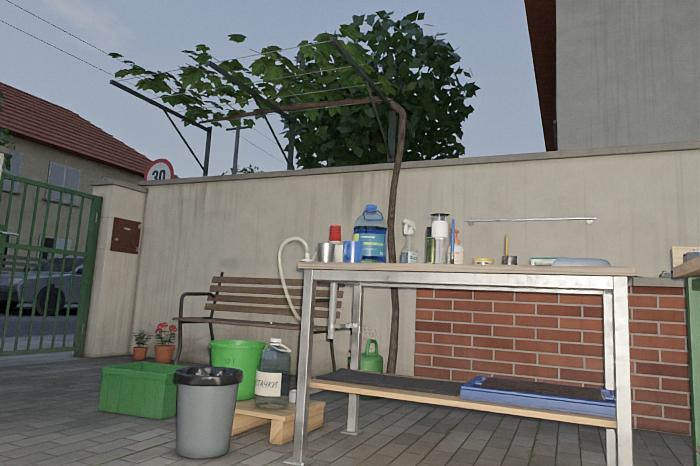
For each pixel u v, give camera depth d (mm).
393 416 2755
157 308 4743
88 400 2769
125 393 2517
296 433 1912
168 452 1943
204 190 4727
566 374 2925
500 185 3595
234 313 4373
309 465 1874
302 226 4224
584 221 3331
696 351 1747
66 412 2480
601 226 3284
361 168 4044
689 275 1729
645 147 3222
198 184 4769
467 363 3164
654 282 2788
